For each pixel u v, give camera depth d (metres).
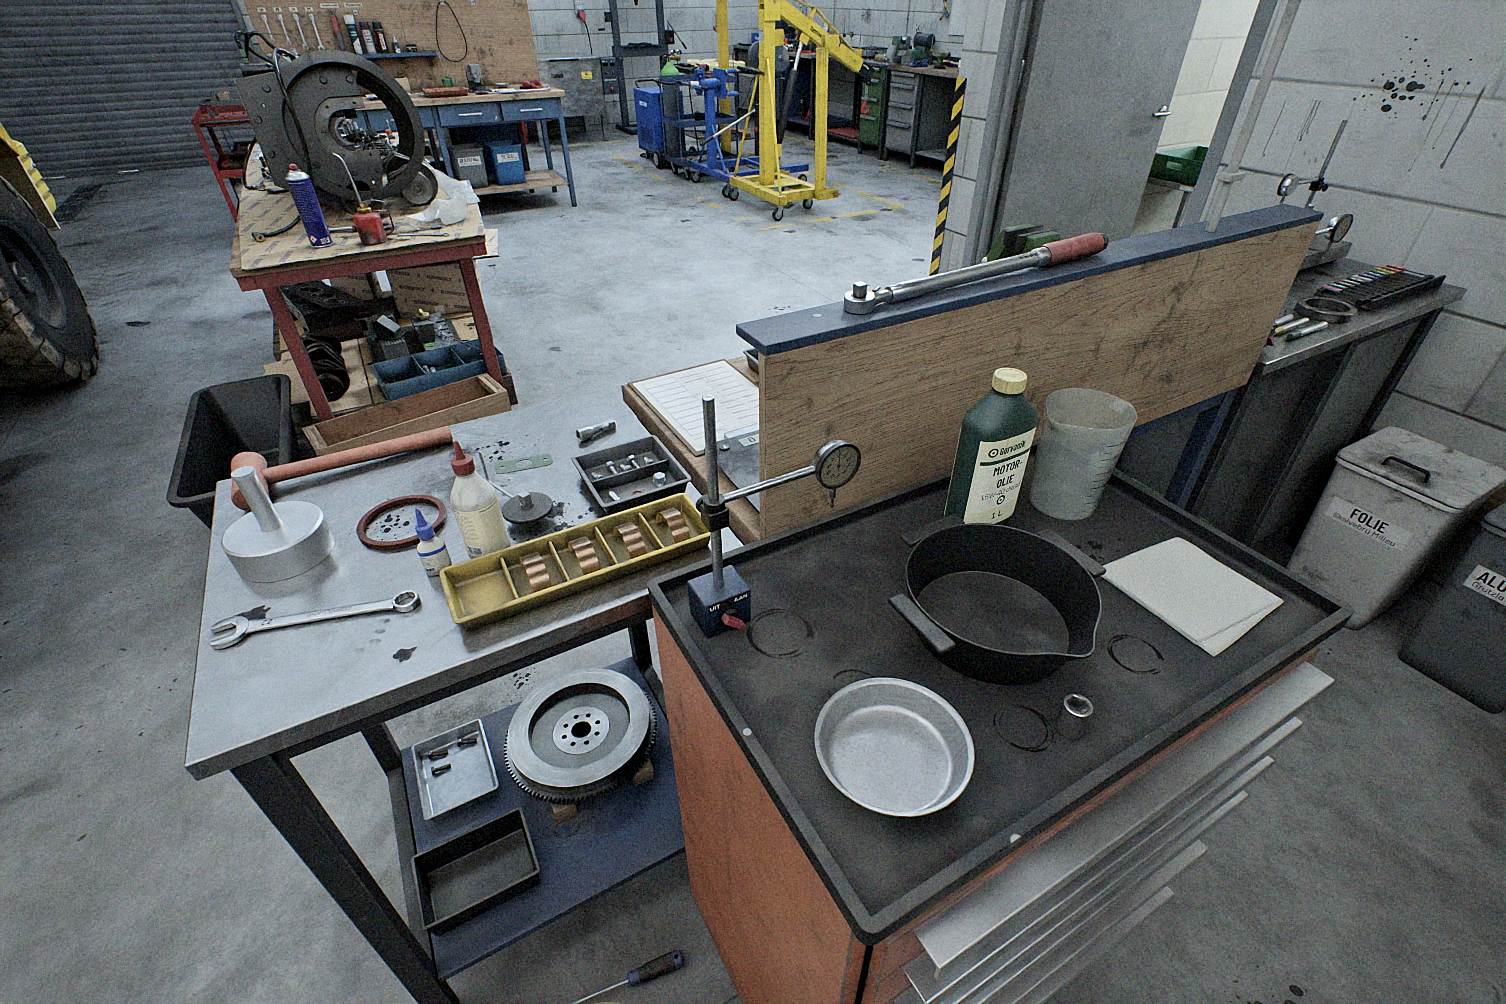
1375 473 1.877
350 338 3.435
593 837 1.409
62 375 3.172
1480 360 1.904
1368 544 1.957
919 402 1.004
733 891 0.975
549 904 1.306
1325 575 2.087
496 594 0.926
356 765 1.727
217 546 1.011
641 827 1.425
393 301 3.652
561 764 1.468
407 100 2.364
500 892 1.268
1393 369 1.997
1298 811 1.626
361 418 2.743
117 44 6.738
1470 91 1.771
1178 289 1.181
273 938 1.413
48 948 1.399
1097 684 0.762
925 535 0.862
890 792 0.648
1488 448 1.944
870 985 0.651
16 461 2.836
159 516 2.540
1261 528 2.161
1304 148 2.107
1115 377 1.227
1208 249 1.163
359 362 3.233
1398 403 2.092
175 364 3.561
